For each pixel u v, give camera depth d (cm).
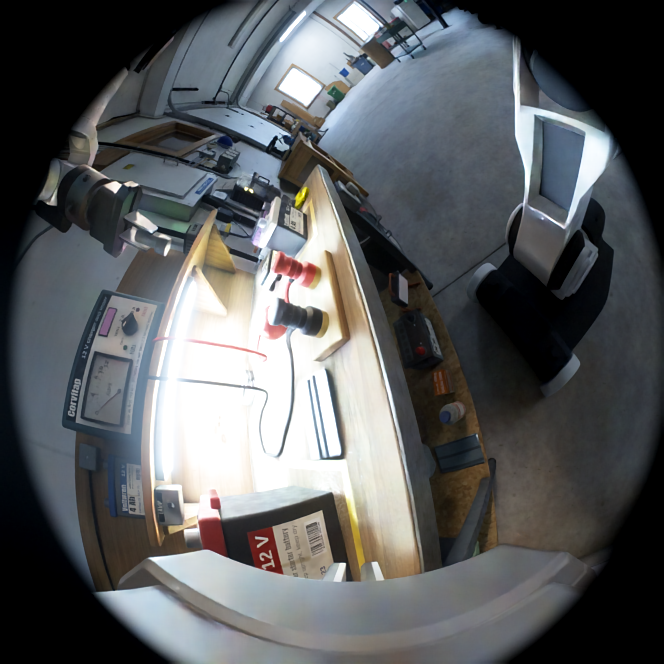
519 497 45.7
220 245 58.9
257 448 43.7
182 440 37.4
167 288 48.8
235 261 77.8
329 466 20.5
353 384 20.0
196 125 100.2
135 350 23.7
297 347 31.6
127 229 14.9
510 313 54.2
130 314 22.9
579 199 7.5
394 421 15.6
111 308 20.9
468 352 82.3
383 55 152.5
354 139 216.5
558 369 39.4
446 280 96.1
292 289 37.9
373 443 16.6
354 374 20.1
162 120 64.3
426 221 109.3
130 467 16.7
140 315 26.2
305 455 25.3
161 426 23.5
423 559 9.7
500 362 68.5
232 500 17.4
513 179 57.7
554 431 41.9
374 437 16.6
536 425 49.5
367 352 19.1
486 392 71.9
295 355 31.8
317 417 23.3
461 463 57.3
